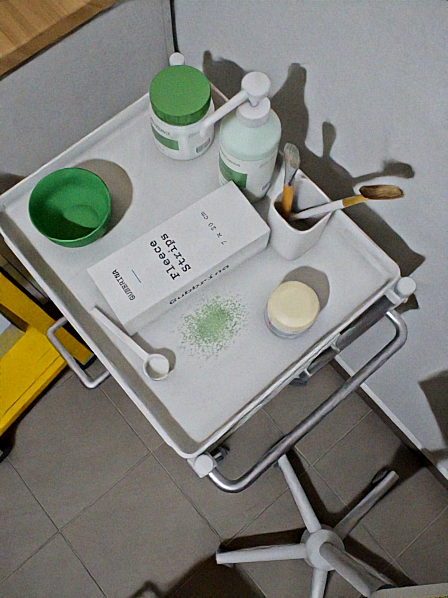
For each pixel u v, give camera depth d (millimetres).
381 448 1406
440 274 775
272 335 674
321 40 648
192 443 636
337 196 862
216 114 534
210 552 1335
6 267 1134
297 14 652
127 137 756
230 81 894
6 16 718
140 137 756
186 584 1314
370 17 564
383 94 624
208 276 657
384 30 560
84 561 1329
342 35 614
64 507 1365
